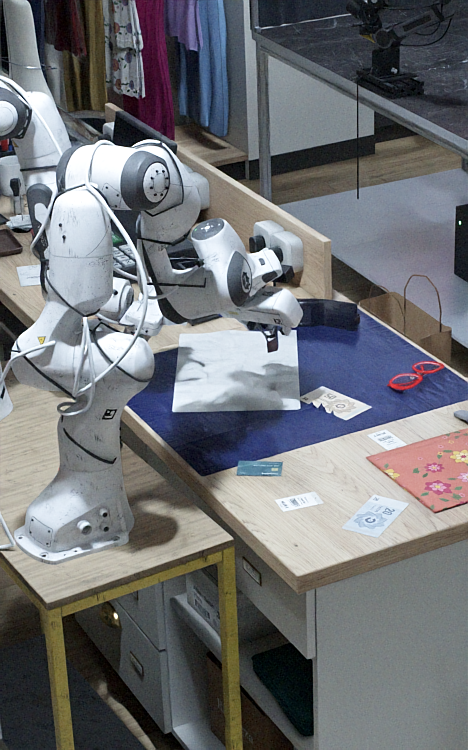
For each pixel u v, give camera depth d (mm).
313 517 3092
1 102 3211
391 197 6497
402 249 6027
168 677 3796
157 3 6904
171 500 3202
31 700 3730
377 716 3168
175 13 7186
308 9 6225
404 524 3058
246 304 3406
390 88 5332
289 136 7410
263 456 3300
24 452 3393
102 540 3066
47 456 3374
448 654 3192
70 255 2889
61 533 3024
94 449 3007
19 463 3353
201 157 7327
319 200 6498
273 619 3128
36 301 4017
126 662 3983
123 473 3301
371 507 3114
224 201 4299
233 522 3123
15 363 2968
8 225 4428
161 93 7093
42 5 6727
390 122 7713
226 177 4281
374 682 3130
